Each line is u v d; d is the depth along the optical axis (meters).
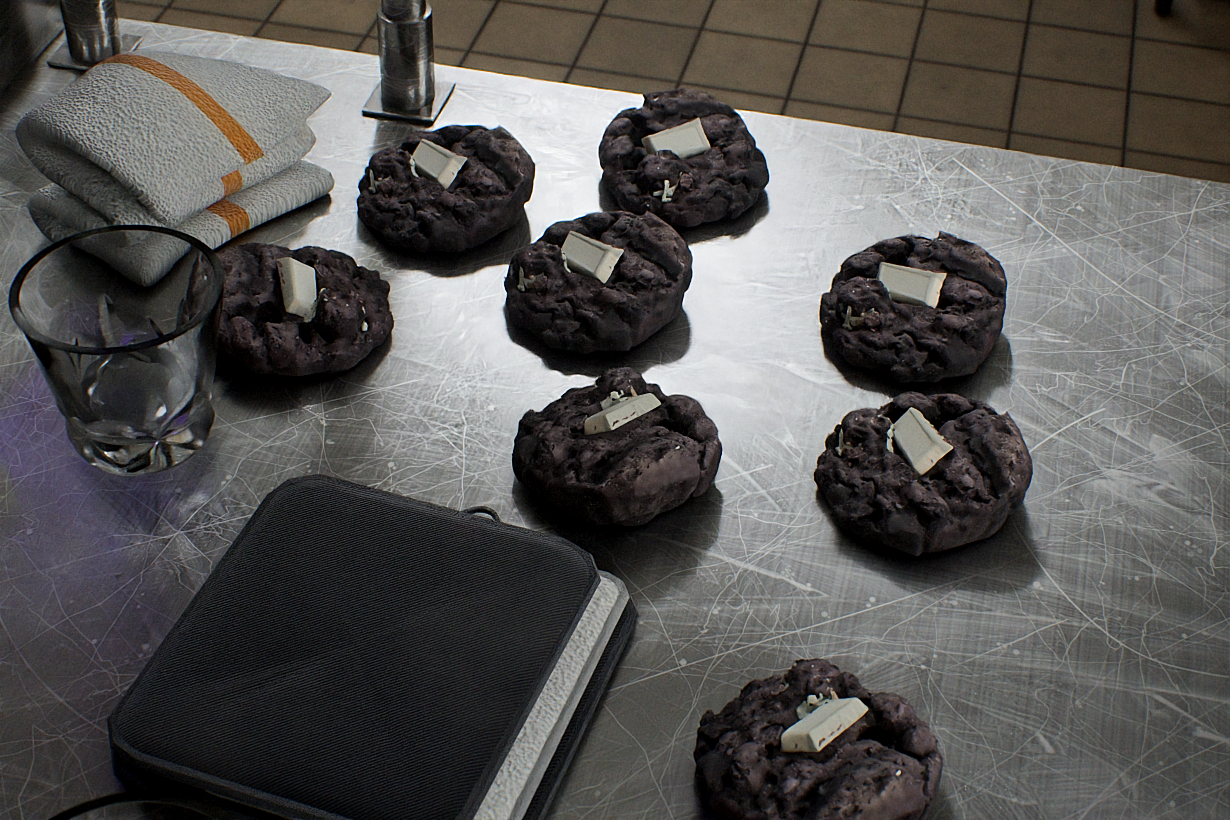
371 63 1.188
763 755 0.757
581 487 0.872
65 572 0.859
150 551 0.870
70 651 0.824
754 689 0.799
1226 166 2.688
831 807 0.731
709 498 0.904
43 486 0.900
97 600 0.847
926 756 0.759
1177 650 0.838
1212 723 0.808
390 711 0.768
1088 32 2.957
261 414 0.941
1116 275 1.042
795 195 1.092
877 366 0.968
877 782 0.738
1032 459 0.929
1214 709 0.814
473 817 0.736
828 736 0.754
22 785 0.770
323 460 0.918
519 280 1.000
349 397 0.952
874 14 2.983
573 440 0.896
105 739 0.789
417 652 0.792
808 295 1.022
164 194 0.979
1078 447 0.937
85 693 0.807
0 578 0.855
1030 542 0.887
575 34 2.917
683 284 0.996
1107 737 0.801
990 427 0.893
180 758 0.750
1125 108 2.795
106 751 0.784
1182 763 0.792
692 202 1.061
